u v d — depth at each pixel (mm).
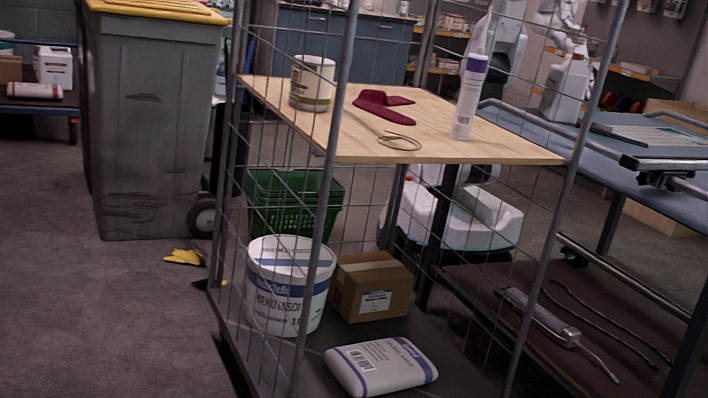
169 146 2841
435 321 2736
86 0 2582
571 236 3924
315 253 1471
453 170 2547
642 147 2280
